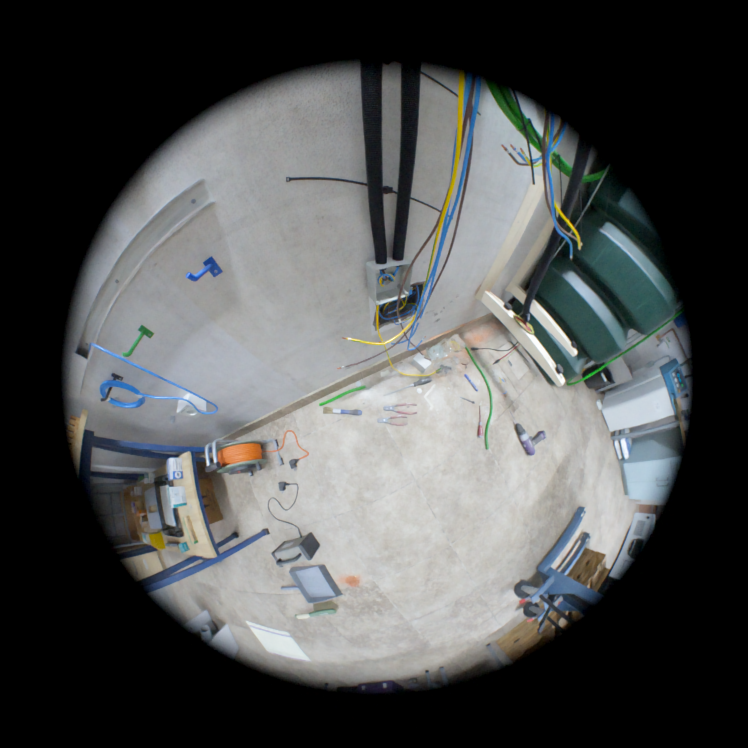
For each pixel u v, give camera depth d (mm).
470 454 647
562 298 471
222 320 225
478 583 300
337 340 493
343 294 351
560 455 553
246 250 157
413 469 639
